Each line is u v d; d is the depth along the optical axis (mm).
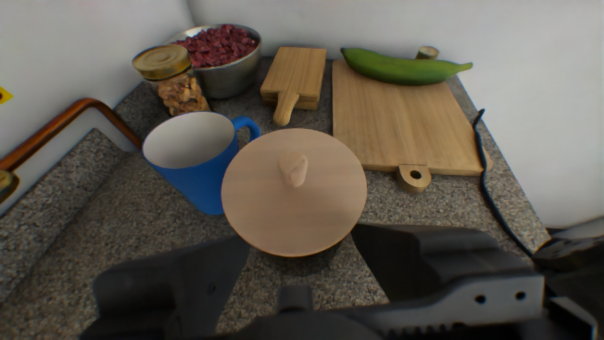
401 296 92
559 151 655
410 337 67
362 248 129
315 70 408
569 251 143
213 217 274
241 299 219
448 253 74
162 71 260
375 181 301
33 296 226
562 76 478
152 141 213
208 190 216
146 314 75
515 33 425
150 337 69
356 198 142
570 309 62
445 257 72
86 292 226
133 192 300
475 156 301
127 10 331
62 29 255
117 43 320
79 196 283
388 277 101
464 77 509
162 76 264
